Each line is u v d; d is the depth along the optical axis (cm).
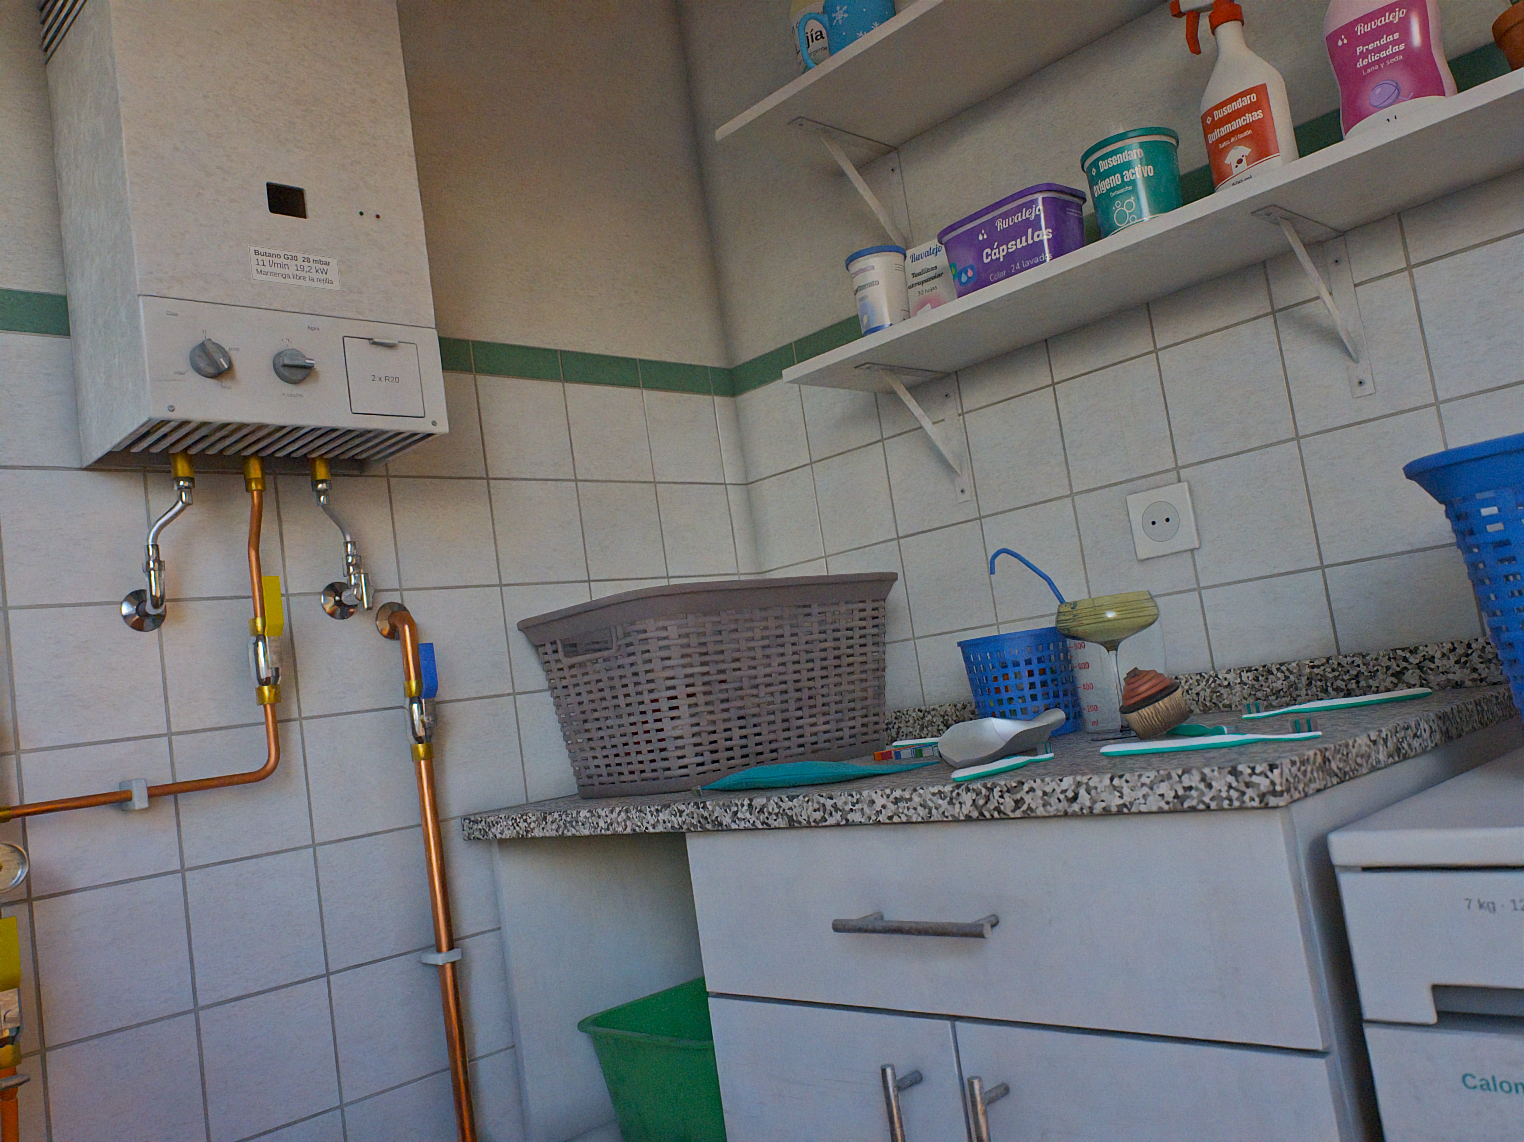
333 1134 144.6
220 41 134.9
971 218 155.9
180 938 137.0
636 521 191.5
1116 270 141.8
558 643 159.9
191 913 138.2
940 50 157.8
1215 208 126.8
